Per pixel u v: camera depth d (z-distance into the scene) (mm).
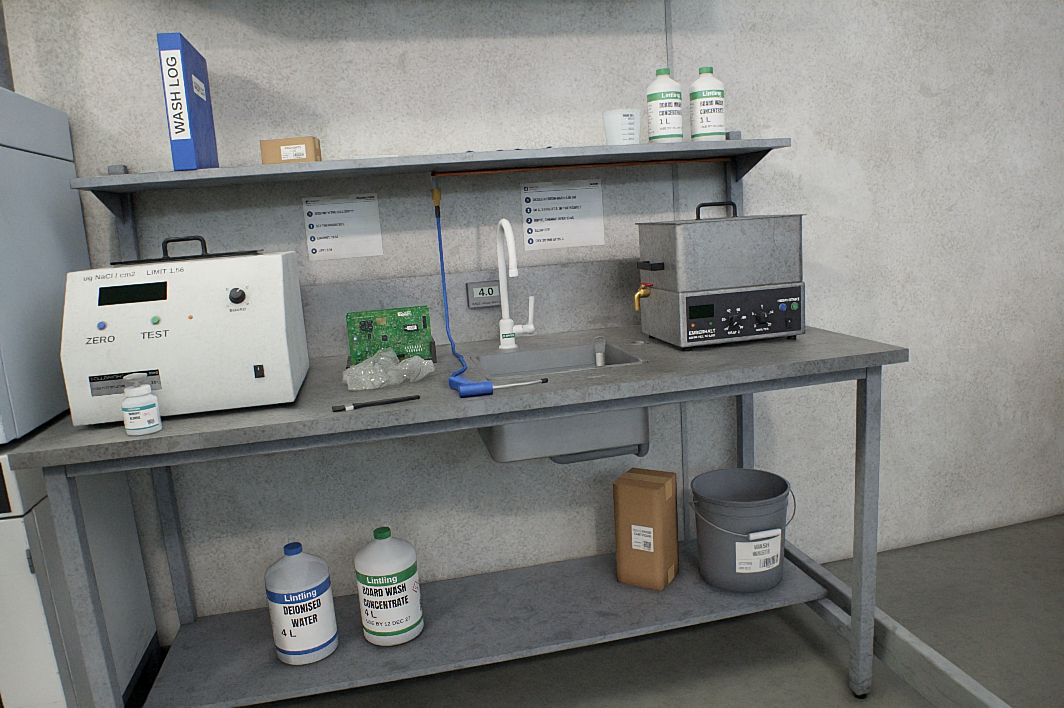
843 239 2340
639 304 1894
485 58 2018
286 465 2084
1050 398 2629
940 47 2305
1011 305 2524
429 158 1731
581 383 1498
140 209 1894
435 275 2064
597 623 1895
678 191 2194
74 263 1760
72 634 1524
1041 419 2636
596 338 2027
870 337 2420
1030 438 2639
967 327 2498
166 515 1957
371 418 1381
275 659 1822
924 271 2424
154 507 2024
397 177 2020
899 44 2273
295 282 1701
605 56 2086
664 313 1814
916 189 2368
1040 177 2466
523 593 2078
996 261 2481
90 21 1796
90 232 1877
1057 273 2546
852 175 2310
